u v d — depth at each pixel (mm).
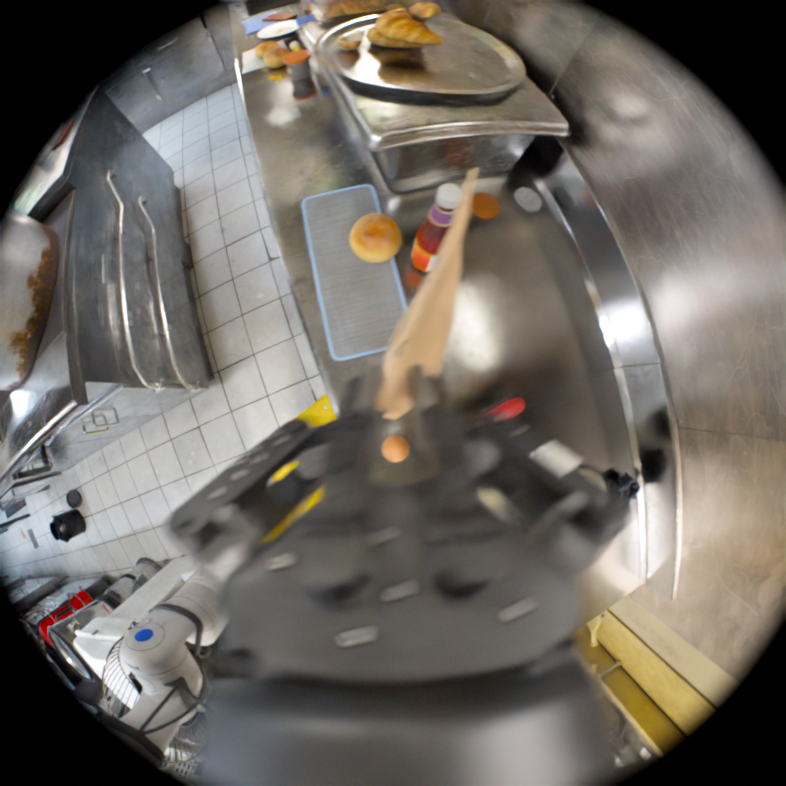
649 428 508
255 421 1376
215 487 74
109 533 1302
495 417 98
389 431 525
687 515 443
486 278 531
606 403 559
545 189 525
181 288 1152
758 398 244
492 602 50
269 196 491
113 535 1305
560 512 71
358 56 294
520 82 319
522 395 542
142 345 799
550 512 75
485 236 528
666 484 483
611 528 62
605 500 68
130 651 169
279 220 496
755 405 252
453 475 73
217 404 1357
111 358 629
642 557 585
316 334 510
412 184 484
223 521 65
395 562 59
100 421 790
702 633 351
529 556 58
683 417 424
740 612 248
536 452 85
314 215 497
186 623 256
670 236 317
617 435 564
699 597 387
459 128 322
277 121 481
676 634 453
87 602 868
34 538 1234
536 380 544
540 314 541
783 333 174
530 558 58
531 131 341
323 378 515
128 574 1123
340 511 64
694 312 333
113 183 616
